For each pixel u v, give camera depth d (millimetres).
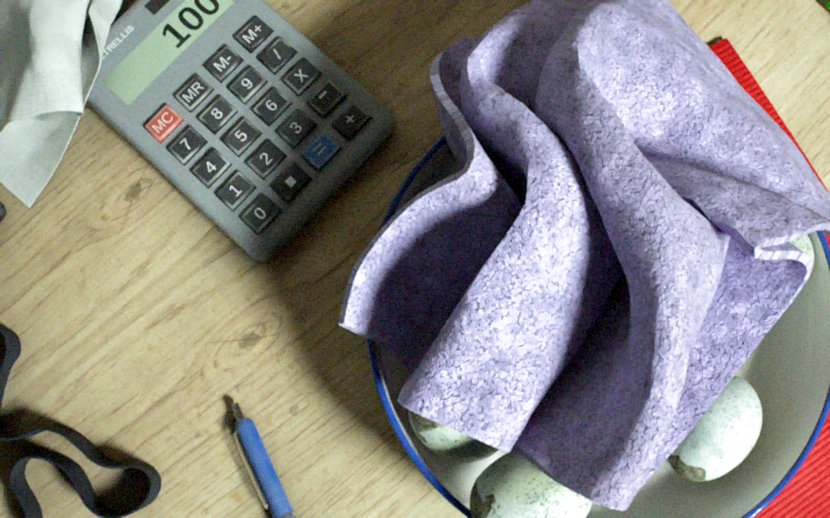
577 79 404
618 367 398
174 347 481
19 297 485
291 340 484
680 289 367
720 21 528
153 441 471
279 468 470
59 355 479
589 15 437
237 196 482
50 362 478
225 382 478
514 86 442
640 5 476
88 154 503
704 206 397
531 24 451
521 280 390
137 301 486
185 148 485
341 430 474
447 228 420
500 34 441
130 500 464
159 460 469
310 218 498
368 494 468
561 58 418
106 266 490
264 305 487
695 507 447
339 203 500
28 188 495
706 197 399
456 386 389
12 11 486
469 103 422
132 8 500
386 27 522
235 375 479
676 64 450
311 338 484
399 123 510
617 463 365
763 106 514
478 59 432
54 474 466
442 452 422
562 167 394
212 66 494
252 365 480
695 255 378
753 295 422
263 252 481
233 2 504
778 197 408
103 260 490
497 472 396
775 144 451
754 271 427
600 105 395
